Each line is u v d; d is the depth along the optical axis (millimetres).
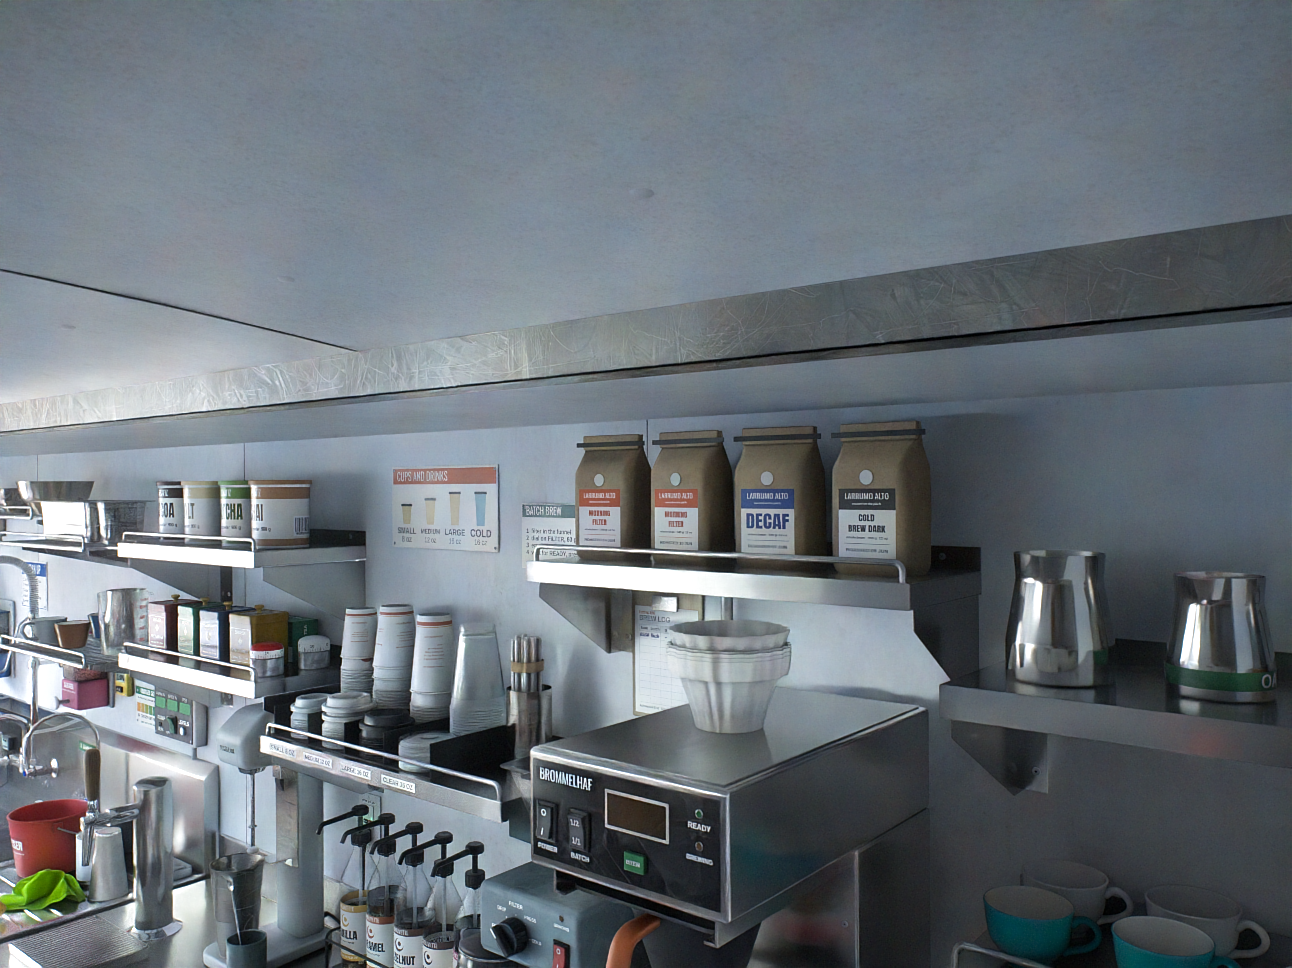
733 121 514
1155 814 1163
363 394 1160
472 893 1903
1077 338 741
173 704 2553
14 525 3306
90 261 846
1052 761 1235
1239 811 1110
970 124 504
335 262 813
